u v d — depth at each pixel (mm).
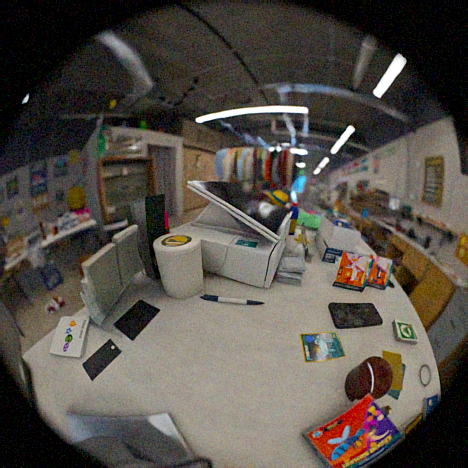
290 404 111
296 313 273
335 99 1731
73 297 1066
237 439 68
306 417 86
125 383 113
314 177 10367
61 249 2008
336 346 187
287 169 2642
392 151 1456
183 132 3537
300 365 168
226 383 148
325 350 185
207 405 114
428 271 595
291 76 1434
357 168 3735
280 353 193
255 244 344
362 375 96
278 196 680
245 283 364
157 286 328
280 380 149
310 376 147
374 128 1903
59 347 94
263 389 139
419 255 793
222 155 3128
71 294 1093
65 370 69
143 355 167
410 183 1140
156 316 247
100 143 1465
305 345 202
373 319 210
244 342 216
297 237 692
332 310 259
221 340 218
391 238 1498
